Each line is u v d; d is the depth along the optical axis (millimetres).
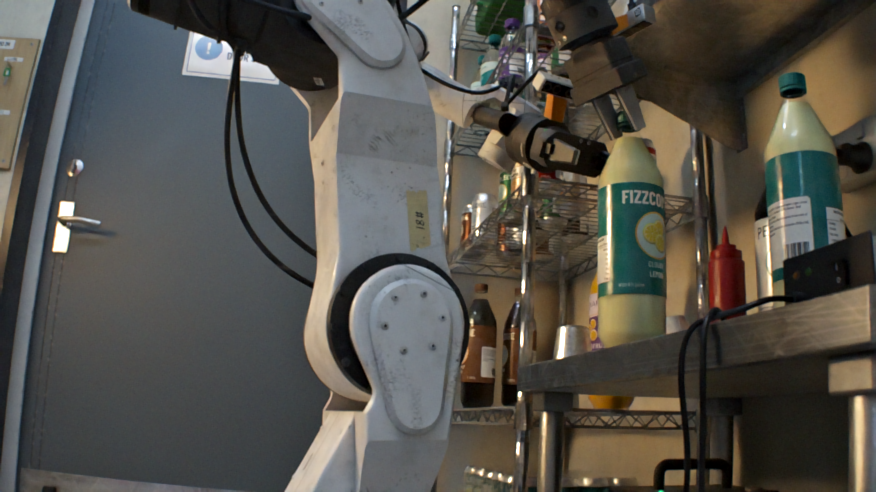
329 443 687
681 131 1490
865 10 940
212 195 2068
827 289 599
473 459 1907
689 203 1369
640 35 1155
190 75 2131
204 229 2043
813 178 750
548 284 2057
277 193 2109
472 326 1833
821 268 610
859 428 452
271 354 2007
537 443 1951
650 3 1011
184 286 1997
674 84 1251
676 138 1510
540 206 1455
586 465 1802
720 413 1135
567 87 1105
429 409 653
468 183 2074
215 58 2157
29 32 1904
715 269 1029
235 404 1957
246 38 746
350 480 660
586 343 1073
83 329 1911
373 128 726
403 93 731
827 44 1029
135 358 1926
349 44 714
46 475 1803
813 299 484
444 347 671
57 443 1830
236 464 1922
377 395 648
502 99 1212
